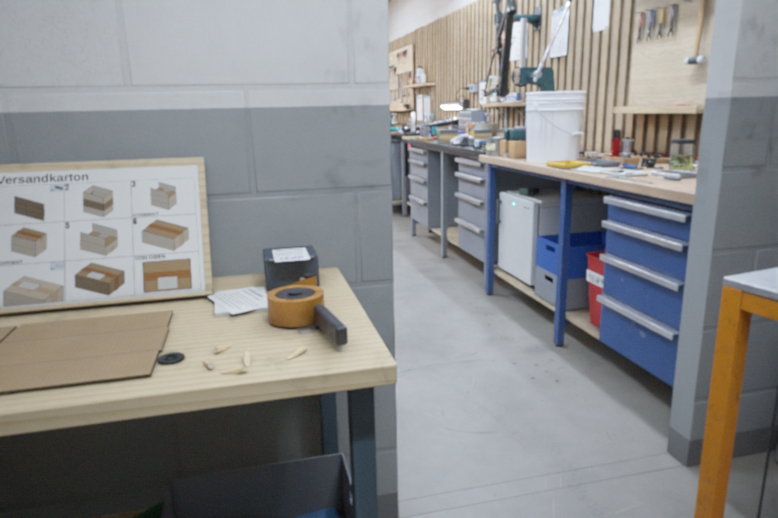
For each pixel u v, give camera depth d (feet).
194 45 4.264
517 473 6.383
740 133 5.563
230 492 4.449
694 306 6.112
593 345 9.727
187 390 2.776
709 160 5.755
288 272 4.263
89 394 2.753
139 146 4.336
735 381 3.742
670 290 6.898
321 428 5.023
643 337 7.455
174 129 4.366
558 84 13.114
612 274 7.993
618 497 5.957
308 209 4.749
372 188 4.842
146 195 4.233
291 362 3.052
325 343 3.291
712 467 3.912
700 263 5.980
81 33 4.075
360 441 3.210
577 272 9.618
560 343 9.658
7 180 4.066
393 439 5.455
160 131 4.346
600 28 11.337
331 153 4.687
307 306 3.492
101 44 4.120
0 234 3.970
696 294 6.070
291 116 4.545
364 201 4.846
